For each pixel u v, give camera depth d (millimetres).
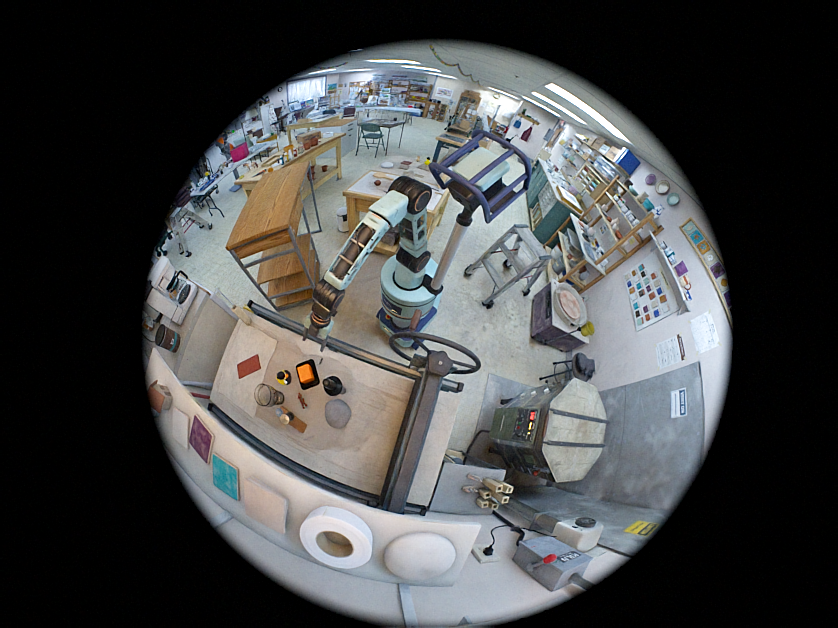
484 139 2508
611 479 925
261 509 206
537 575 251
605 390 1441
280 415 632
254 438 608
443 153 3575
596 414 1107
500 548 470
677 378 706
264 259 998
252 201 854
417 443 603
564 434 998
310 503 279
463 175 443
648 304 1129
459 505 819
